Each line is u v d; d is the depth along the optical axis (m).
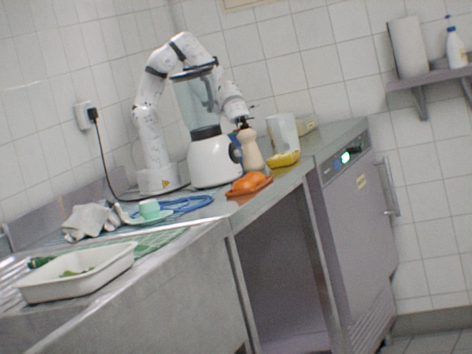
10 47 3.574
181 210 3.324
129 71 4.302
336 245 3.908
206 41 4.723
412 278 4.640
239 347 3.105
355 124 4.374
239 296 3.166
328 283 3.856
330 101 4.601
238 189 3.390
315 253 3.833
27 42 3.671
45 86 3.726
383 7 4.453
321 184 3.872
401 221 4.606
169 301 2.693
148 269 2.634
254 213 3.349
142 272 2.625
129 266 2.726
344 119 4.597
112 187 3.966
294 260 3.953
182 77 3.623
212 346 2.869
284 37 4.609
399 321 4.688
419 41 4.312
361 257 4.152
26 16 3.693
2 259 3.279
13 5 3.632
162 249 2.874
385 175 4.589
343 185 4.101
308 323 3.985
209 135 3.667
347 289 3.936
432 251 4.589
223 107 3.876
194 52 3.850
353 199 4.185
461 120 4.443
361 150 4.286
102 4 4.194
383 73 4.506
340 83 4.572
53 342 2.199
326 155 3.965
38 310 2.505
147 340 2.561
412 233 4.601
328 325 3.871
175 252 2.758
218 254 3.000
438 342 4.514
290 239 3.942
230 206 3.232
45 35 3.782
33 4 3.746
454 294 4.596
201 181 3.666
